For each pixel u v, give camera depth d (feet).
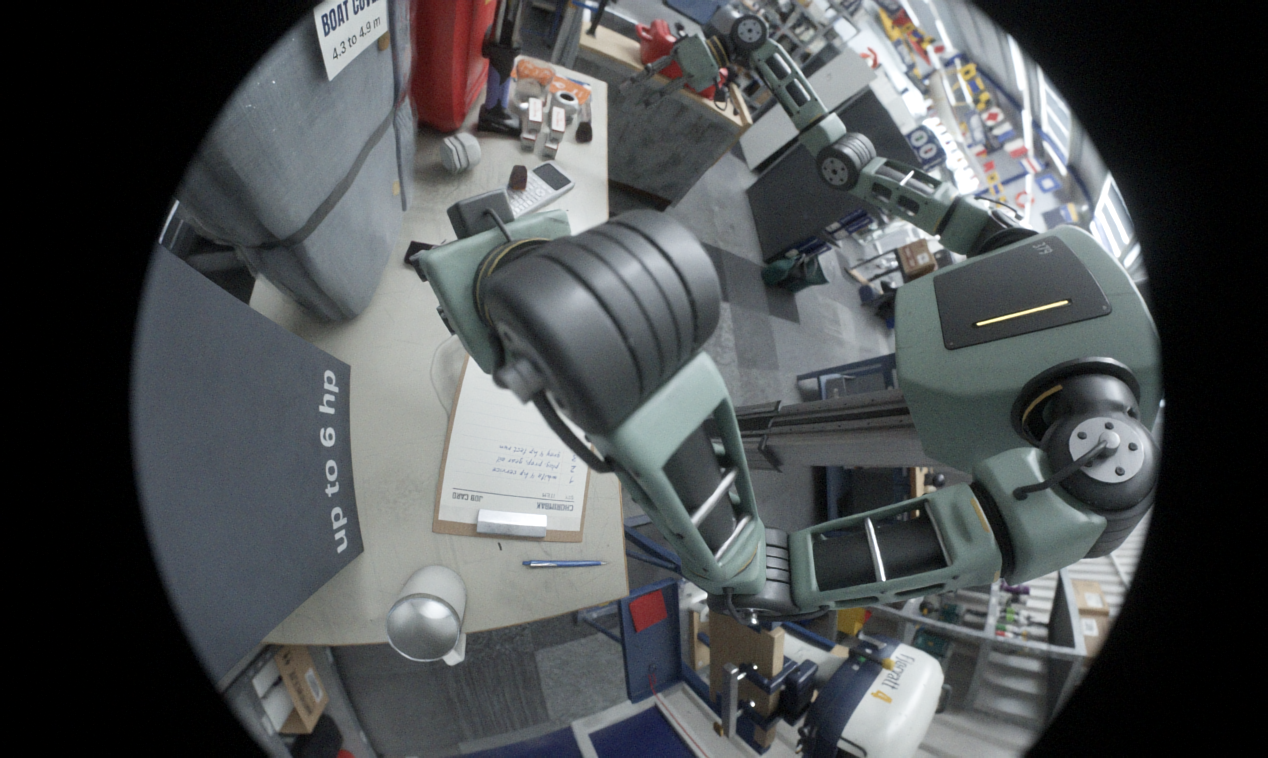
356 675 2.235
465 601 1.016
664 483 0.372
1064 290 0.413
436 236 1.199
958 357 0.713
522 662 3.446
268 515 0.421
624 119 3.560
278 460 0.495
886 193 1.232
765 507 6.346
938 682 1.048
